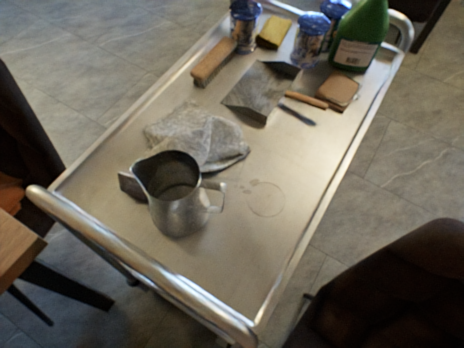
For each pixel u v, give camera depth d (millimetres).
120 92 1800
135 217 580
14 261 597
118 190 606
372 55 733
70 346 1191
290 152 658
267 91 736
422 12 1475
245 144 659
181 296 434
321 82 756
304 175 633
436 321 662
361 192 1537
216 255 551
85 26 2063
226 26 845
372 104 721
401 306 732
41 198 496
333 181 610
